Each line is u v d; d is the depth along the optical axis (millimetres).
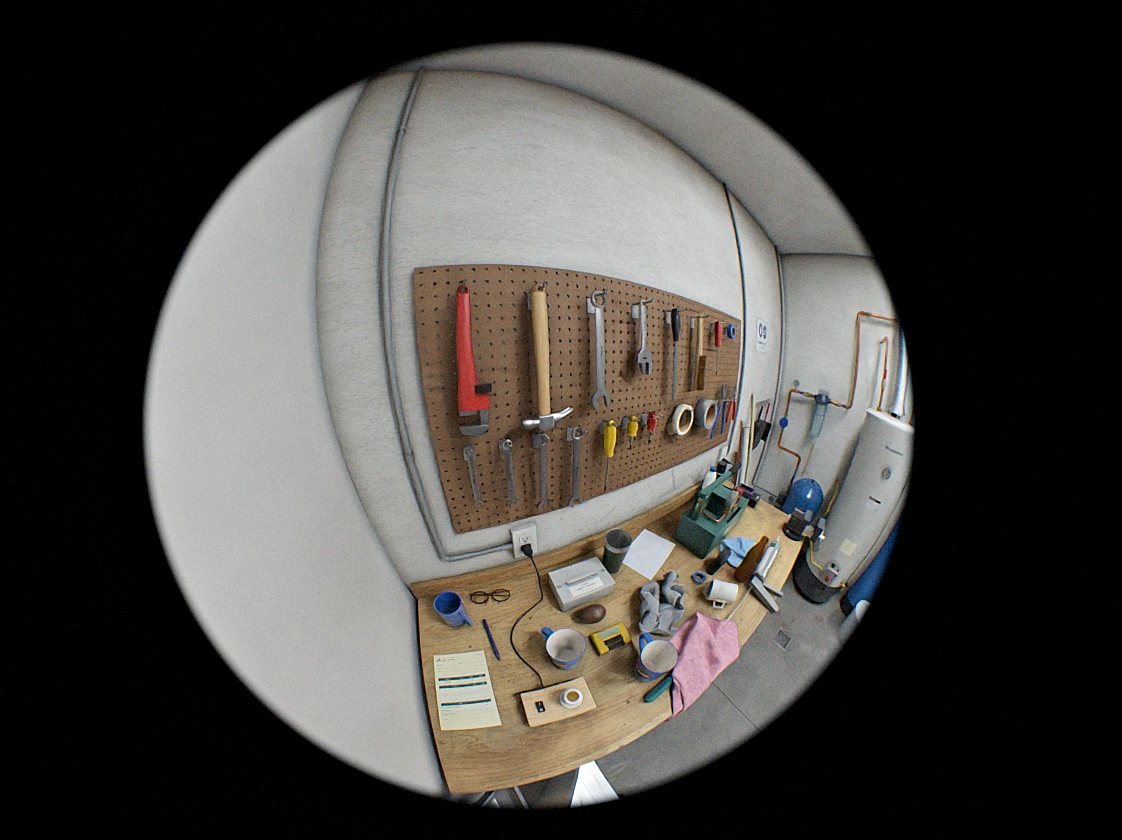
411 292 372
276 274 168
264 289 151
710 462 956
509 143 296
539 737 197
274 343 196
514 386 487
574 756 142
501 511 572
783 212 436
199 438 71
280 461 205
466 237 368
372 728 95
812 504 826
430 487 504
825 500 843
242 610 61
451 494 510
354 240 289
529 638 464
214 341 85
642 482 766
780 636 510
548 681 341
